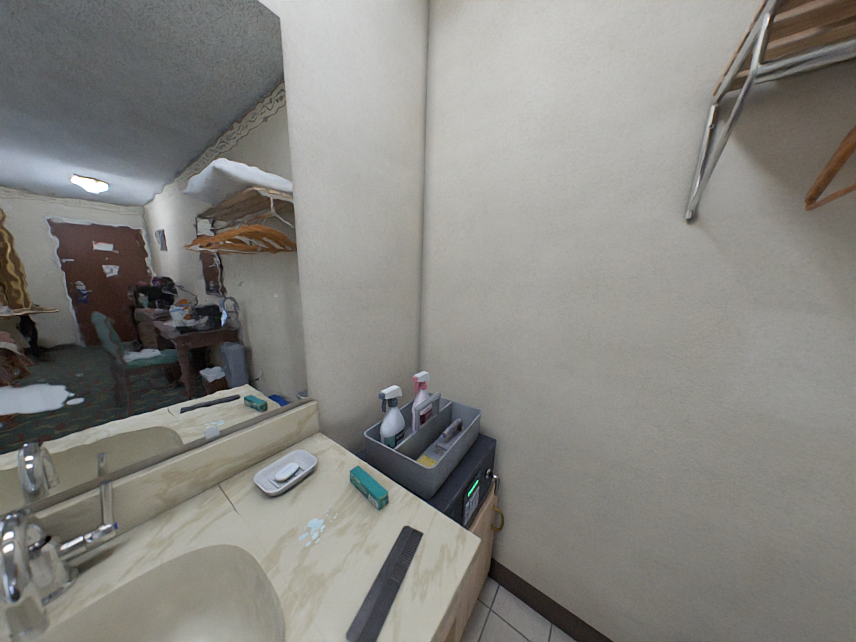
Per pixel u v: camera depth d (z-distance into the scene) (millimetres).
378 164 837
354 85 727
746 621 662
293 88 603
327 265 741
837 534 555
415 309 1114
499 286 918
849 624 564
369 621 351
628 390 738
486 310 962
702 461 666
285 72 585
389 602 373
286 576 404
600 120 685
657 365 691
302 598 377
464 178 935
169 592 429
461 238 978
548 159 769
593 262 742
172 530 473
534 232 823
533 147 788
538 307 850
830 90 482
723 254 591
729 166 567
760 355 581
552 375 856
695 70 575
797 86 502
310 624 350
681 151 606
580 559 893
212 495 548
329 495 554
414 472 712
